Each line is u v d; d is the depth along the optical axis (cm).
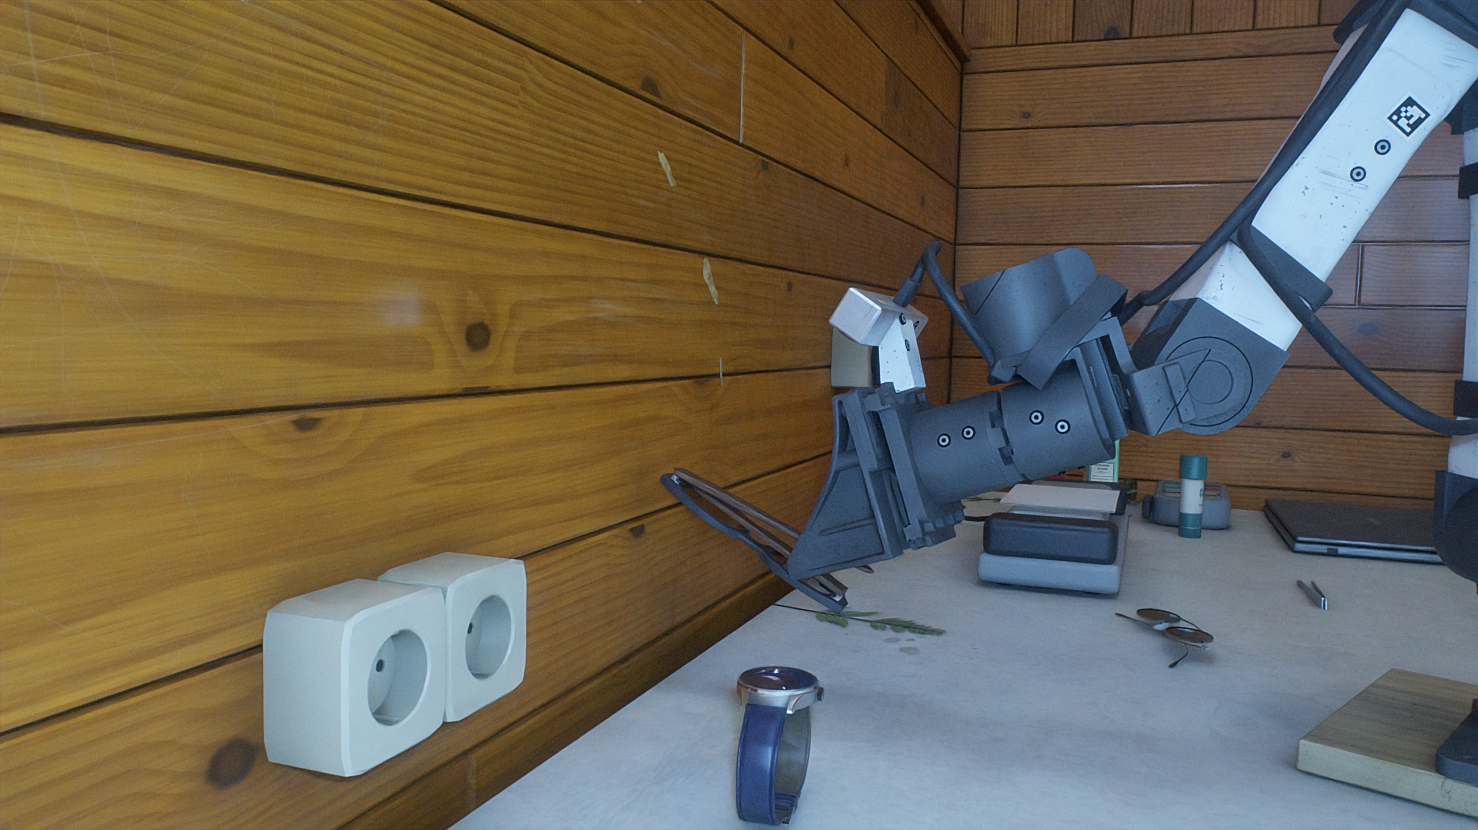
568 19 63.4
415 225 51.4
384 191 49.8
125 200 37.0
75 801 36.4
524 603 54.4
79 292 35.6
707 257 84.9
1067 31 177.2
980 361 185.4
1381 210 163.5
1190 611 98.2
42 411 34.6
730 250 89.1
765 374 98.9
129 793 38.3
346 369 47.5
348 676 42.6
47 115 34.4
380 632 44.2
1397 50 57.4
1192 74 171.2
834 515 67.0
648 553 77.3
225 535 41.7
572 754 61.9
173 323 39.1
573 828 52.8
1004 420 62.1
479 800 58.9
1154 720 69.8
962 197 184.7
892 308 65.9
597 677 71.4
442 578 49.5
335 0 45.8
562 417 65.1
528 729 63.2
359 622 43.0
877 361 118.4
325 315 46.2
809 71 106.3
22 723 34.6
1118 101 175.2
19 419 34.0
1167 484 150.5
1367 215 59.0
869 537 65.9
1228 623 94.3
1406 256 162.8
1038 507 110.3
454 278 54.4
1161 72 172.8
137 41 37.2
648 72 73.4
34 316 34.2
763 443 99.1
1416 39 57.1
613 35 68.6
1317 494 168.9
